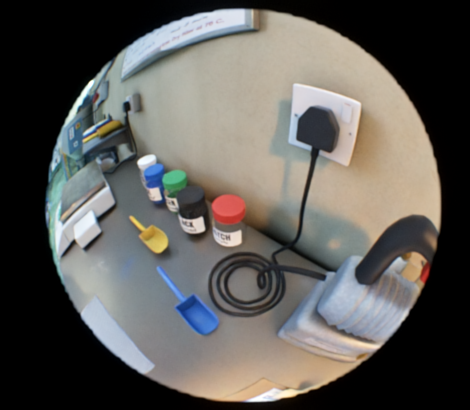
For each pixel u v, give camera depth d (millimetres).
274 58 196
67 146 1059
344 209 269
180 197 353
